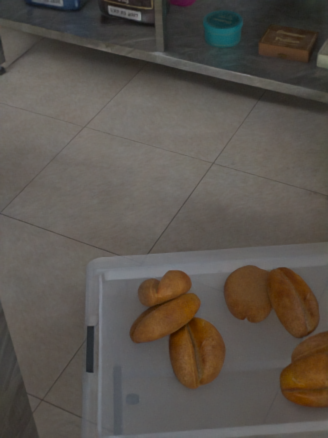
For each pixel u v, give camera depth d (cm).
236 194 190.1
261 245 175.9
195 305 116.7
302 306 118.2
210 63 196.8
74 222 184.4
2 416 99.6
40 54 247.7
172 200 189.3
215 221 182.8
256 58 197.8
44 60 244.6
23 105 224.9
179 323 114.1
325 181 192.7
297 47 194.1
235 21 201.4
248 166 198.5
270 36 199.0
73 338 157.0
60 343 156.2
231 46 202.8
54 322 160.5
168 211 186.2
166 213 185.6
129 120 216.8
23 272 172.1
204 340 113.6
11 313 162.9
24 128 215.7
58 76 236.7
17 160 204.3
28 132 214.1
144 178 196.4
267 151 203.2
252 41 204.7
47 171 200.1
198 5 222.2
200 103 222.1
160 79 233.1
